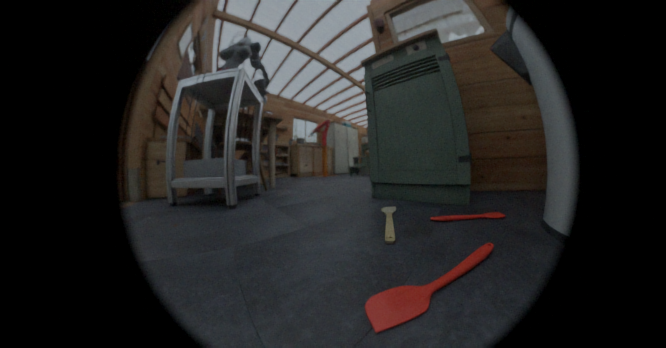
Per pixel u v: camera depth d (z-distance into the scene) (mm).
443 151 499
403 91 600
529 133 398
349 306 119
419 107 556
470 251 178
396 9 879
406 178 613
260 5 921
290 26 1436
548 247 81
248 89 632
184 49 513
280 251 238
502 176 538
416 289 126
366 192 944
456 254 184
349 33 1674
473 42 522
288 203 662
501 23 321
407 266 186
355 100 4132
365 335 79
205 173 507
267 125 1229
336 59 2324
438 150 514
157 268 75
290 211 526
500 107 510
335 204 643
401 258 210
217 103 722
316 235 323
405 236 292
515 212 257
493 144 572
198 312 58
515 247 132
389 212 459
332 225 389
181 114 874
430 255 202
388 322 88
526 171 426
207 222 314
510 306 50
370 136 744
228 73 472
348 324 93
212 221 330
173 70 493
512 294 61
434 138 522
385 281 159
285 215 473
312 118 4423
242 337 55
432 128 525
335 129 4329
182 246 159
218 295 95
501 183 542
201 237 221
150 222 183
